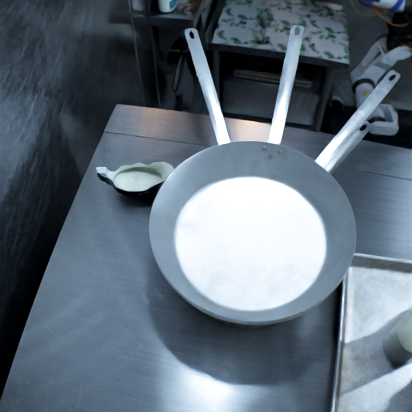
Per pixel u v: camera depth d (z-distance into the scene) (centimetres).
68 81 88.7
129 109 97.7
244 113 267.4
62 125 90.1
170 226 69.3
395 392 61.7
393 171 87.6
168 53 165.1
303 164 72.0
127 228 80.2
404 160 89.3
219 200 73.4
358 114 75.0
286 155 72.9
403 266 73.4
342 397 61.9
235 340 68.2
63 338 67.9
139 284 73.9
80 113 98.2
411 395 61.2
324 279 63.1
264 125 94.7
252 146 73.5
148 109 97.6
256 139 92.3
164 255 64.2
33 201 82.8
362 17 392.2
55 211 93.6
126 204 83.3
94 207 82.9
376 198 83.9
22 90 71.4
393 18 198.4
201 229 70.4
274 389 63.4
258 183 75.3
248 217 71.5
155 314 70.8
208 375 64.9
